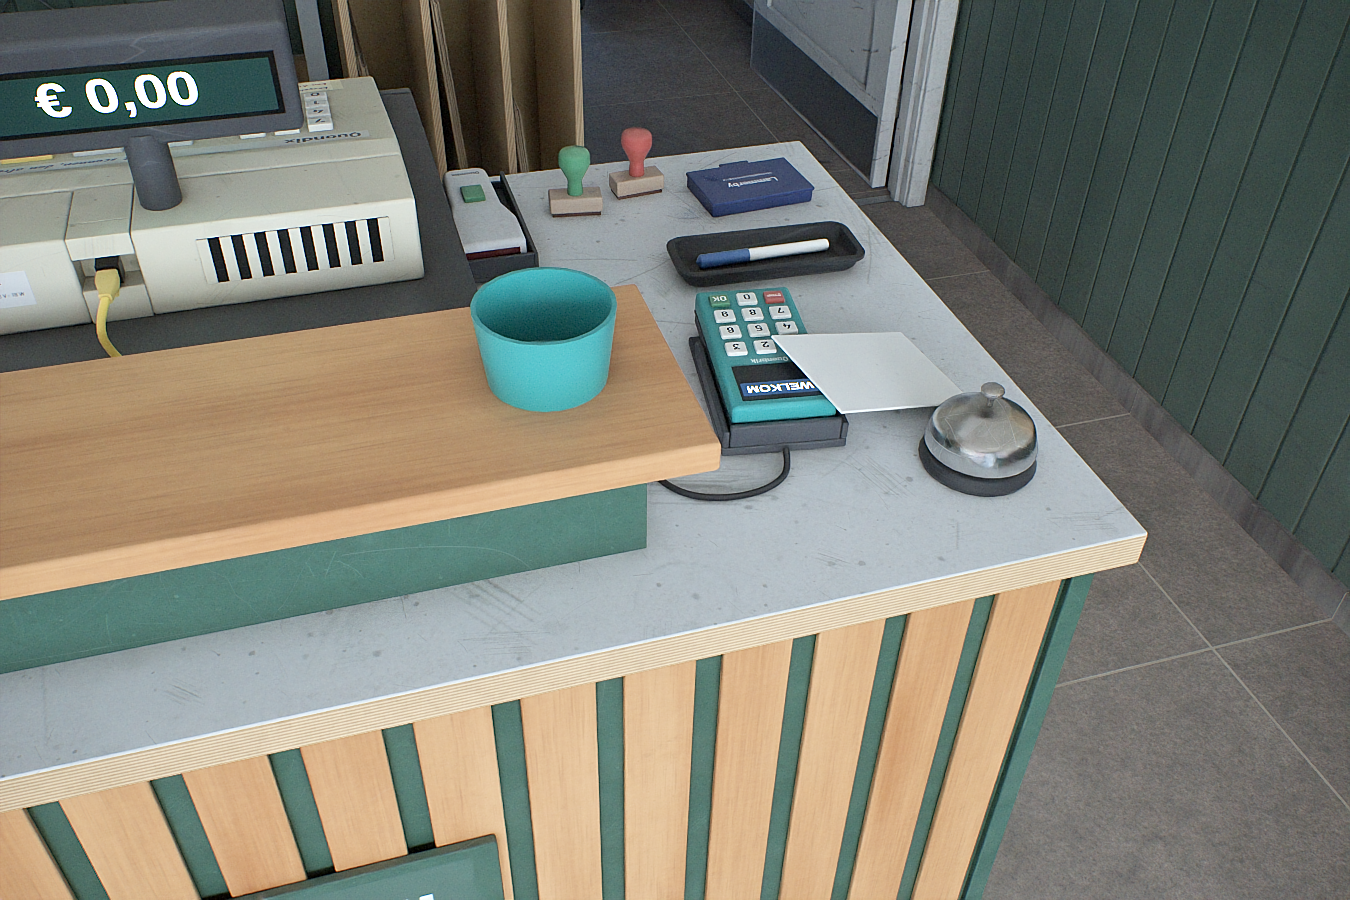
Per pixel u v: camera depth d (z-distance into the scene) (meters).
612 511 0.781
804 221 1.175
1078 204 2.533
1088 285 2.548
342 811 0.811
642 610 0.767
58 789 0.678
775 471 0.877
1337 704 1.885
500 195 1.185
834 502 0.852
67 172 0.857
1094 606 2.041
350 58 2.114
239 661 0.729
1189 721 1.854
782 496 0.856
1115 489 2.281
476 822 0.864
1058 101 2.539
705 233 1.153
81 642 0.720
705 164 1.269
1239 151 2.062
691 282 1.065
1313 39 1.871
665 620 0.761
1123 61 2.317
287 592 0.743
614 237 1.144
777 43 3.628
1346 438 1.942
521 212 1.179
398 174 0.864
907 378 0.937
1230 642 1.983
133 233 0.793
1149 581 2.090
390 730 0.785
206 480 0.631
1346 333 1.906
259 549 0.613
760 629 0.773
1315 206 1.922
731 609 0.769
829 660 0.866
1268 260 2.040
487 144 2.579
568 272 0.707
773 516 0.839
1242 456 2.183
